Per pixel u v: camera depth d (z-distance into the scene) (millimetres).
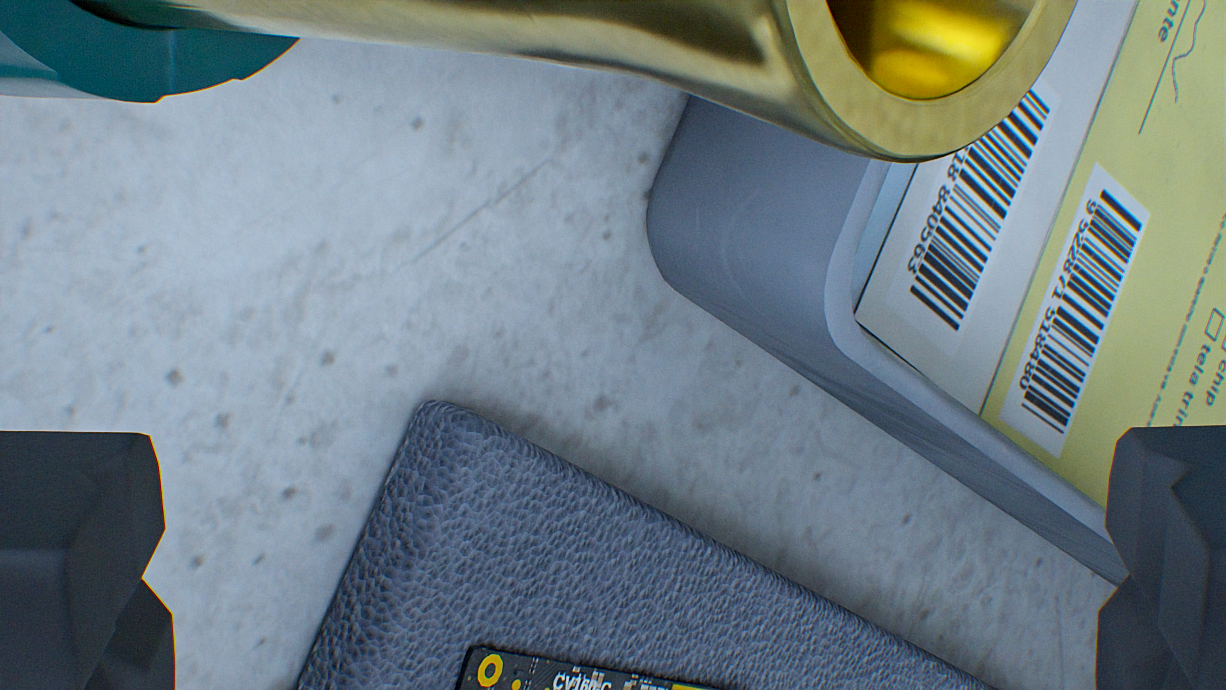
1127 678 100
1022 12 74
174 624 190
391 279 200
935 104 71
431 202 202
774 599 243
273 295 191
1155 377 303
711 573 233
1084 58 272
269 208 188
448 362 208
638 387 230
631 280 225
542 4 74
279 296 191
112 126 175
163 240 181
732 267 211
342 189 194
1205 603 86
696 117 220
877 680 262
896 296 253
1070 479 292
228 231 185
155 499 102
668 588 228
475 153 205
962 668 292
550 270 216
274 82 186
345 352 198
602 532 218
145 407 183
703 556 231
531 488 209
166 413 185
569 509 214
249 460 193
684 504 240
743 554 239
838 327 203
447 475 201
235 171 185
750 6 65
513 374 215
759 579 240
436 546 201
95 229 175
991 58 74
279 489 196
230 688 197
